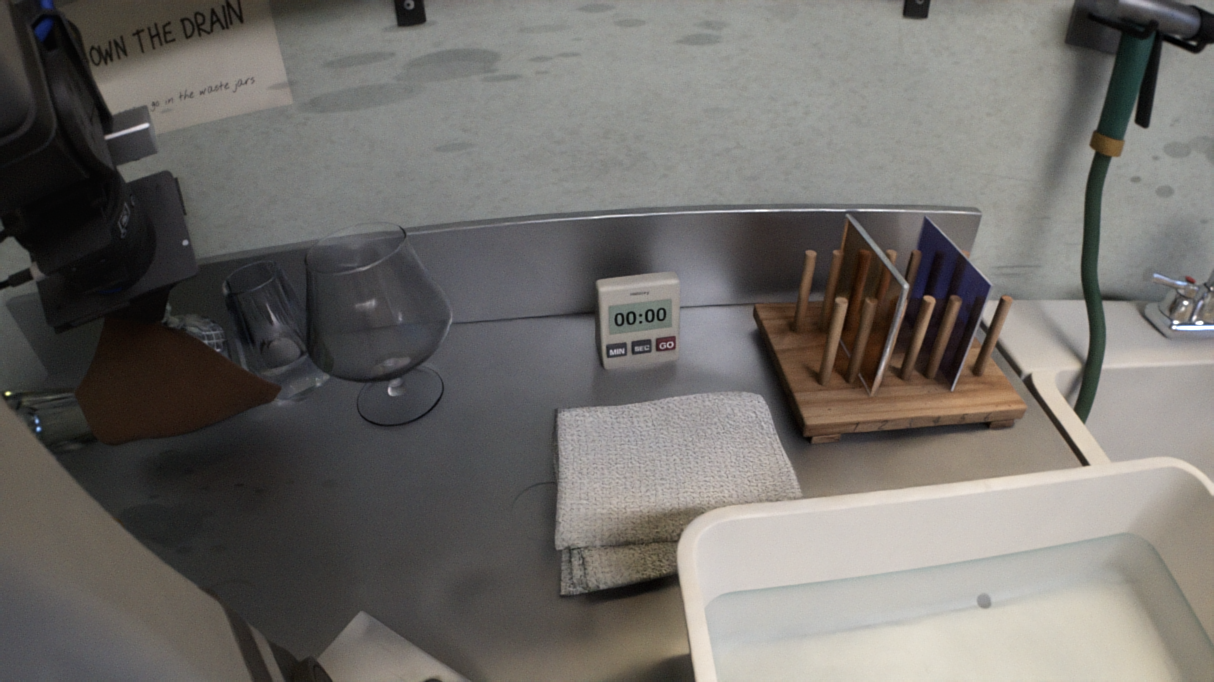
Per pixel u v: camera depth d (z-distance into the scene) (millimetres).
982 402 462
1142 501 309
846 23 435
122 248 280
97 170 210
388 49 432
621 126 492
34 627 68
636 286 497
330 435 495
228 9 389
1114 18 374
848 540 302
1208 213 548
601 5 423
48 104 153
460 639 365
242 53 415
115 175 252
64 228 232
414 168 503
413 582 394
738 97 478
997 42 439
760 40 445
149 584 105
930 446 461
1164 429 591
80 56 216
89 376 451
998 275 609
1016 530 311
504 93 466
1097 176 468
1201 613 275
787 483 404
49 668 76
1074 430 466
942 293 604
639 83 468
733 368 535
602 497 412
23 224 213
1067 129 491
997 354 541
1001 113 484
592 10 425
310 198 511
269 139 469
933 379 484
